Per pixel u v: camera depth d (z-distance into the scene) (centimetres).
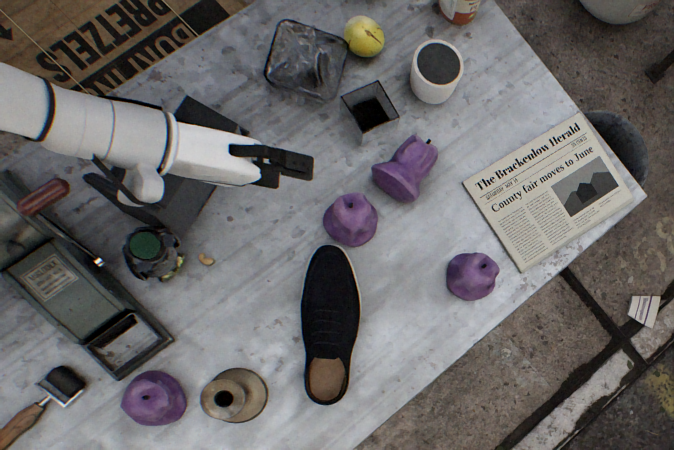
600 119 220.5
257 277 136.6
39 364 125.0
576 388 237.6
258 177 92.0
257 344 136.0
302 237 139.4
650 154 249.5
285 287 138.0
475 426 226.4
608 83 245.7
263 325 136.5
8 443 121.6
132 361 125.9
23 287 114.7
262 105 138.2
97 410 127.4
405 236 145.5
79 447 126.3
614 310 242.7
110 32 196.5
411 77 143.4
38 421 124.6
